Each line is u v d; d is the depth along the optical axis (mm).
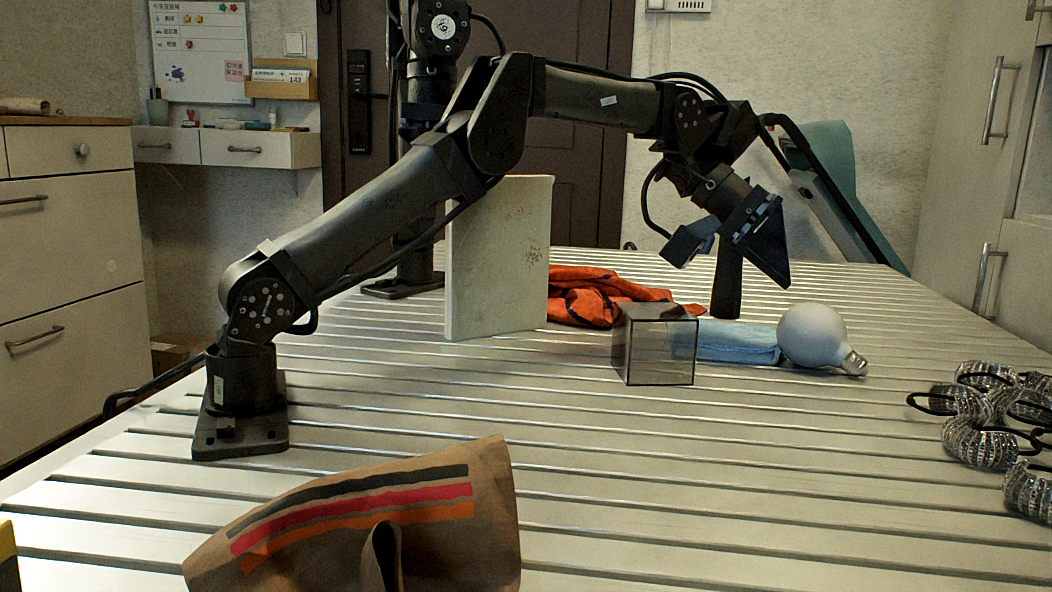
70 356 1981
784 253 855
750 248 867
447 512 429
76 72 2346
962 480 601
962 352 965
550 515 524
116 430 645
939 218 1693
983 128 1511
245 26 2525
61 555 464
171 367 2555
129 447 607
